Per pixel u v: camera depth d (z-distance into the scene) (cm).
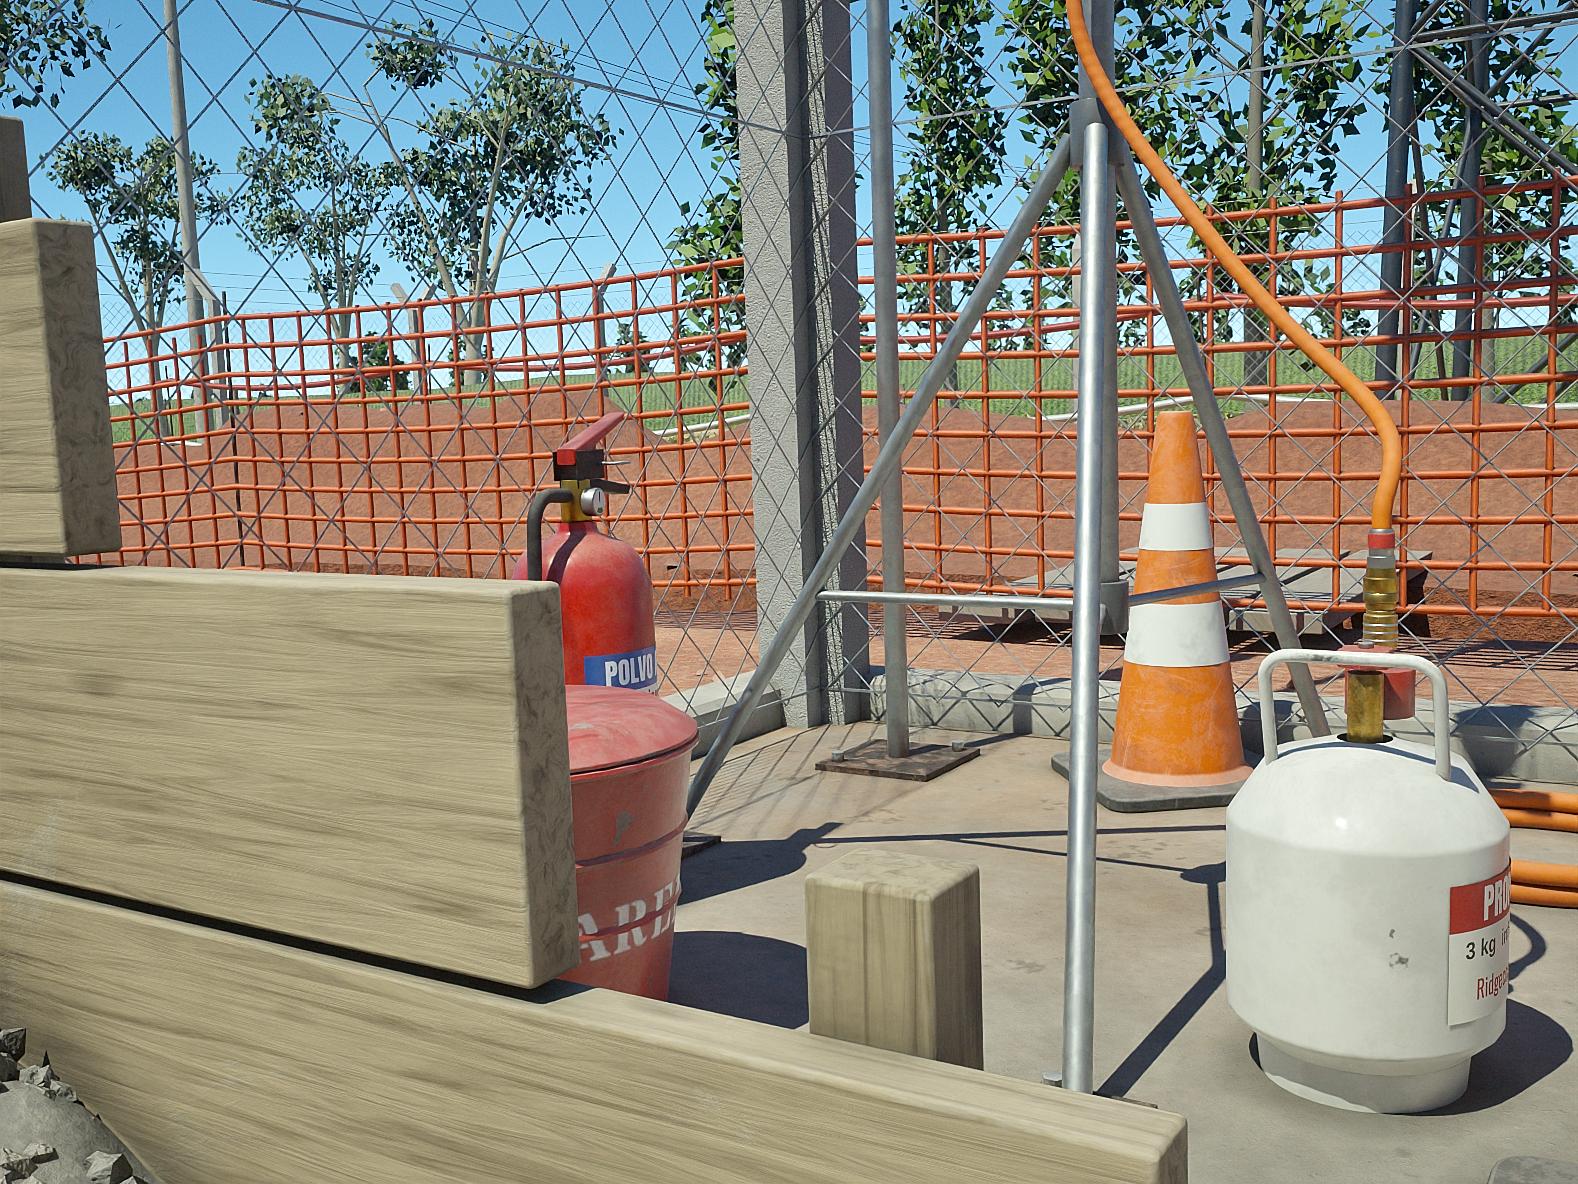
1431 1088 109.1
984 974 138.7
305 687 60.1
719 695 240.7
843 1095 48.8
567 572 152.7
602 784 114.8
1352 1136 106.1
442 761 56.5
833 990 52.0
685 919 156.9
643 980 122.2
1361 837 105.4
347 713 59.0
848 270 246.2
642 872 119.5
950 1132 46.8
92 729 68.1
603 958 118.4
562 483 157.2
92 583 66.7
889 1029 51.0
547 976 56.3
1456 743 205.0
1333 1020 107.3
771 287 242.2
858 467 251.2
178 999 67.2
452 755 56.2
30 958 73.1
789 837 185.6
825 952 52.0
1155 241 150.3
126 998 69.3
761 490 248.0
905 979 50.4
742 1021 53.8
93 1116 70.4
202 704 63.7
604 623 153.2
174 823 65.7
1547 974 133.8
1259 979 111.5
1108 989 134.1
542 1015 55.5
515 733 54.5
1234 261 130.2
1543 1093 111.4
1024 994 133.7
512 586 54.9
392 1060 60.1
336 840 60.3
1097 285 134.7
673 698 239.6
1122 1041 123.2
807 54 238.7
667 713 124.6
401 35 168.7
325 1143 63.0
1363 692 111.8
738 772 220.1
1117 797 191.7
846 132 244.1
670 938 126.4
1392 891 104.8
